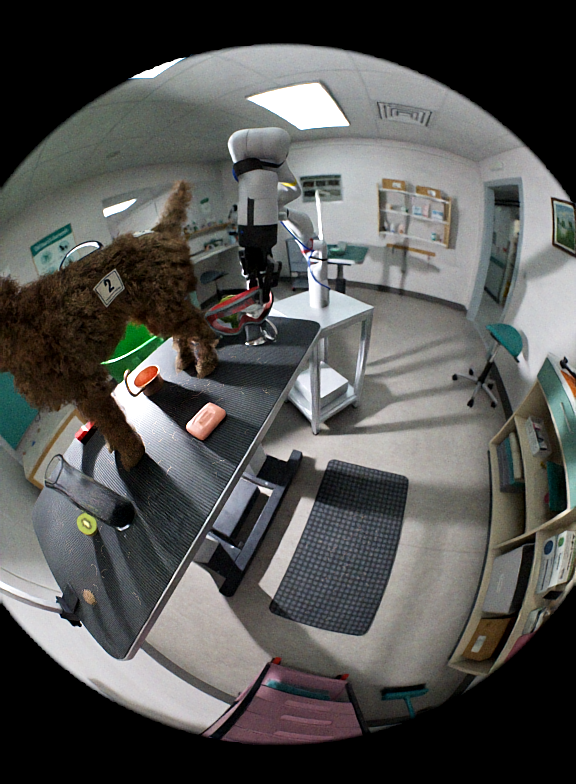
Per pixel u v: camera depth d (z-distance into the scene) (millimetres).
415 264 2414
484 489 902
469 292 2160
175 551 302
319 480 1202
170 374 668
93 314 276
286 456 1340
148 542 311
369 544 893
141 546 303
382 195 1893
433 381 1596
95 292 265
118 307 327
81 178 643
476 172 818
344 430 1414
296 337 713
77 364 265
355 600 694
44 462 1003
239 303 418
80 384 279
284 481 1146
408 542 853
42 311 182
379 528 941
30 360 167
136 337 1430
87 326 270
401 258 2460
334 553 894
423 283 2549
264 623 662
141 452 440
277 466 1216
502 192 1029
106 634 127
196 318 527
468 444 1148
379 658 401
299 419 1526
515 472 666
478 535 725
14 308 127
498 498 753
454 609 469
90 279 249
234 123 905
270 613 703
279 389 556
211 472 416
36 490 970
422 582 670
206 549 826
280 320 811
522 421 741
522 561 366
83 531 274
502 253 2120
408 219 1984
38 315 174
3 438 766
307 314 980
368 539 913
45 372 209
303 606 713
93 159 482
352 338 2131
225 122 845
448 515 884
